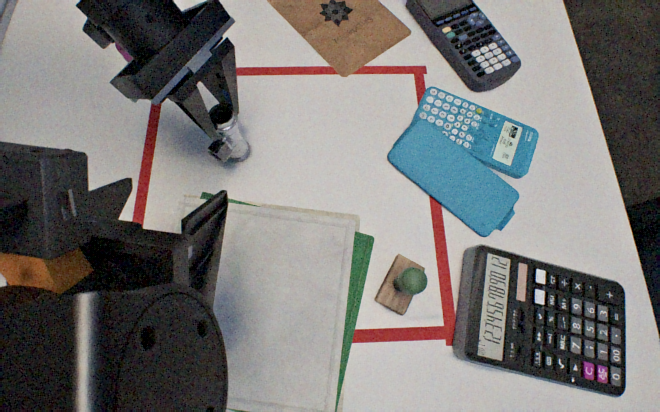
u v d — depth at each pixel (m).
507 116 0.453
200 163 0.424
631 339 0.370
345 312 0.370
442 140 0.421
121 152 0.427
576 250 0.400
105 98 0.450
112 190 0.250
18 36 0.479
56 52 0.471
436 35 0.470
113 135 0.434
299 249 0.390
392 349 0.363
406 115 0.450
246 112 0.447
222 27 0.274
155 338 0.094
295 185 0.418
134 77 0.241
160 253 0.173
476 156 0.421
